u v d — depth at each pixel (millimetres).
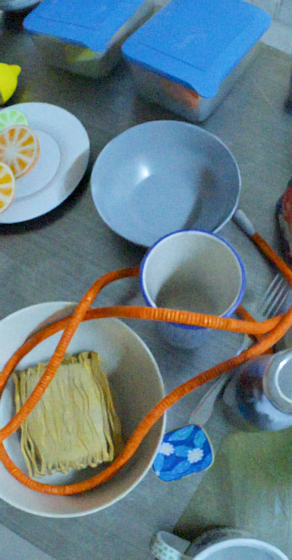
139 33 497
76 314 397
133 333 406
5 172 492
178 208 513
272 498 439
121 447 412
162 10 509
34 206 511
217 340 483
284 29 1617
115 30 507
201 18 502
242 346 469
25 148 504
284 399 296
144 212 512
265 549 343
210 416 463
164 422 386
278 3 1541
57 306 418
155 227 507
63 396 424
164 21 501
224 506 438
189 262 428
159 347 482
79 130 535
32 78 580
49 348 460
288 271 472
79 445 409
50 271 505
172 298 487
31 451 409
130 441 393
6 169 492
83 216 522
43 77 580
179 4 512
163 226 507
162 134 498
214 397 462
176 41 491
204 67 478
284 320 406
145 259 371
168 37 493
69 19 507
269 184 529
